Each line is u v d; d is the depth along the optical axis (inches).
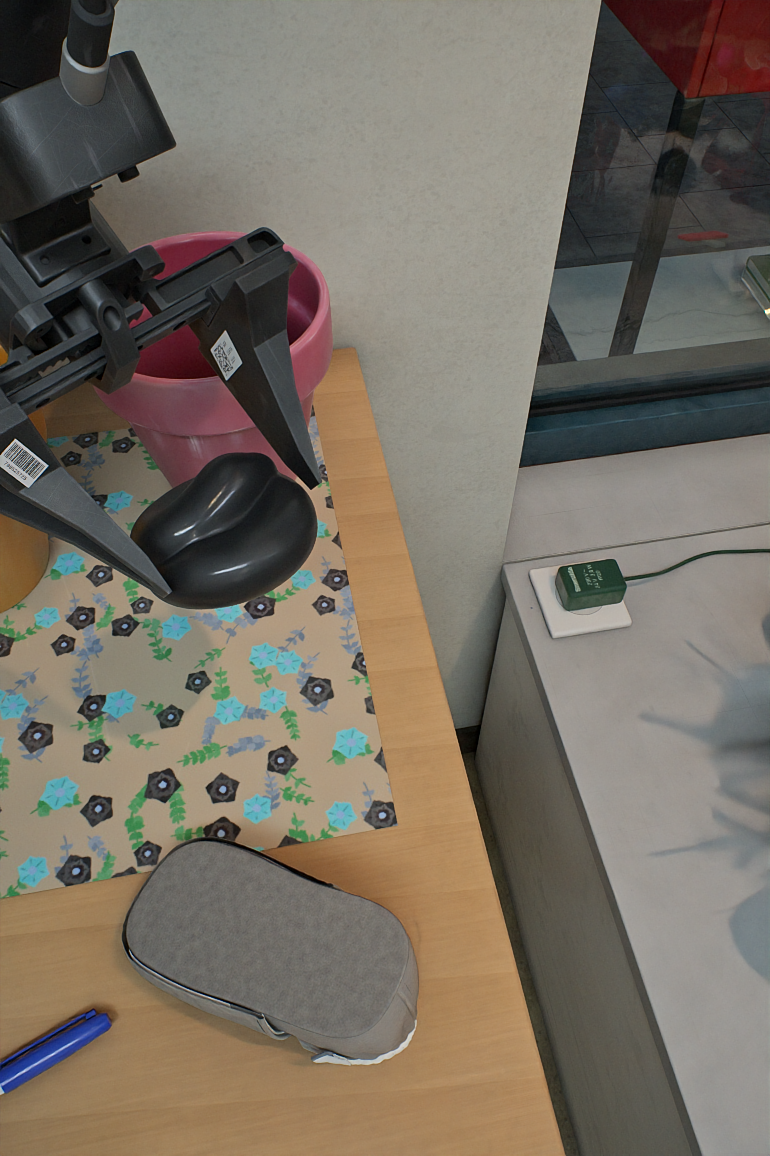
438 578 36.20
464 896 16.03
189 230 21.94
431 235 23.37
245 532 12.38
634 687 32.61
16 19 9.88
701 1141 23.97
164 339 21.33
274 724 18.10
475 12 19.16
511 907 44.93
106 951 15.41
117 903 15.92
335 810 16.98
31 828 16.73
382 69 19.74
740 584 35.54
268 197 21.65
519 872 42.12
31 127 8.42
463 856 16.47
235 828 16.76
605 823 29.43
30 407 11.69
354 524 21.43
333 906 14.01
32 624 19.57
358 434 23.34
